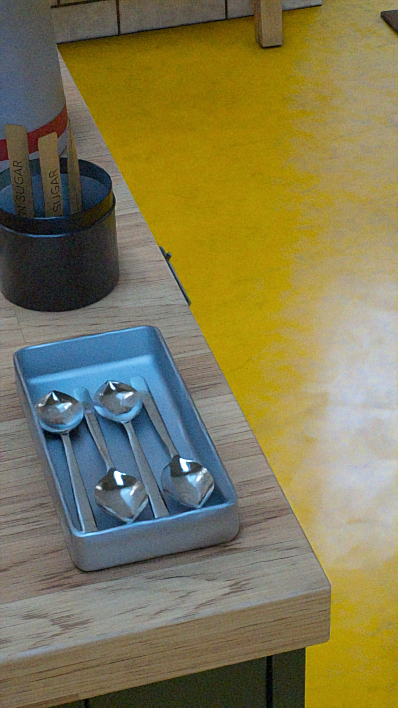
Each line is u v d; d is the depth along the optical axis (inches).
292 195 114.38
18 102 42.58
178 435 34.04
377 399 94.51
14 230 37.18
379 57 132.49
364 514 86.24
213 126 123.39
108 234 37.96
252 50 134.34
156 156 119.73
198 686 33.01
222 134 122.27
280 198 114.08
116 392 35.13
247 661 33.00
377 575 82.36
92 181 39.16
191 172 117.57
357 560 83.32
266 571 30.73
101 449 33.30
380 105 125.41
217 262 107.39
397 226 110.46
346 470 89.29
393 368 96.98
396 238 109.18
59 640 29.40
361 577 82.28
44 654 29.27
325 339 99.69
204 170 117.76
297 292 104.11
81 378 35.82
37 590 30.49
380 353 98.29
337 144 120.40
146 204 113.97
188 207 113.45
